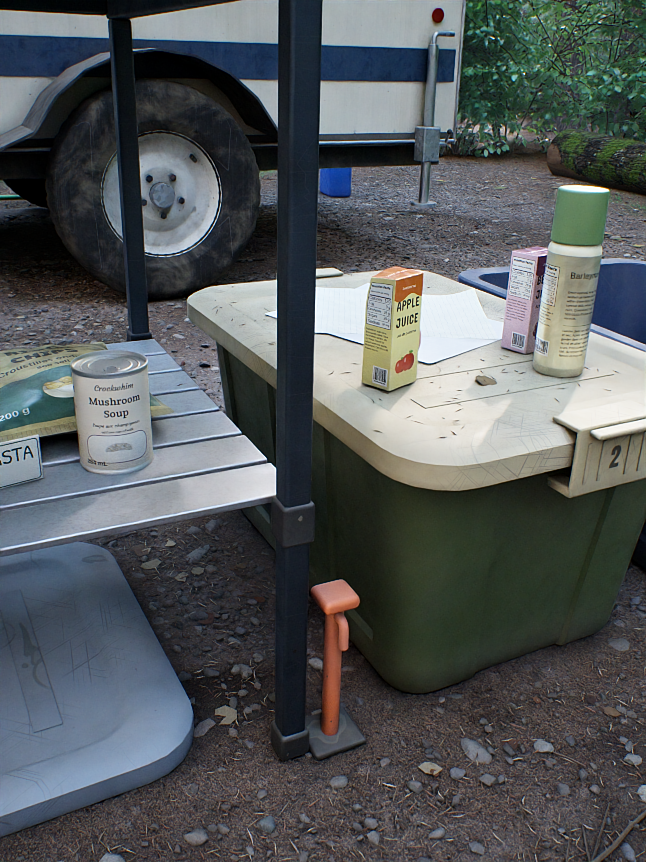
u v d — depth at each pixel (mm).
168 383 989
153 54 2338
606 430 745
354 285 1269
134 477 761
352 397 812
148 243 2363
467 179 5488
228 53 2427
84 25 2238
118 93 1025
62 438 835
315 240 623
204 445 829
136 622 956
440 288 1273
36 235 3283
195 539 1201
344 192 4489
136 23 2292
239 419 1179
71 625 963
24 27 2178
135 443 762
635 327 1549
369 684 923
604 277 1517
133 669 881
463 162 6531
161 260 2357
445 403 829
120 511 702
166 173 2297
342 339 1021
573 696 918
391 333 827
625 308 1550
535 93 7456
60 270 2740
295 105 578
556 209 862
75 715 830
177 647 969
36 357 920
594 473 769
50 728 813
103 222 2246
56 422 817
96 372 738
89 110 2130
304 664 780
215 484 752
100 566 1060
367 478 844
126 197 1075
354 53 2595
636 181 4945
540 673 950
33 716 826
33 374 879
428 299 1207
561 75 6744
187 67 2391
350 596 772
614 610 1067
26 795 731
